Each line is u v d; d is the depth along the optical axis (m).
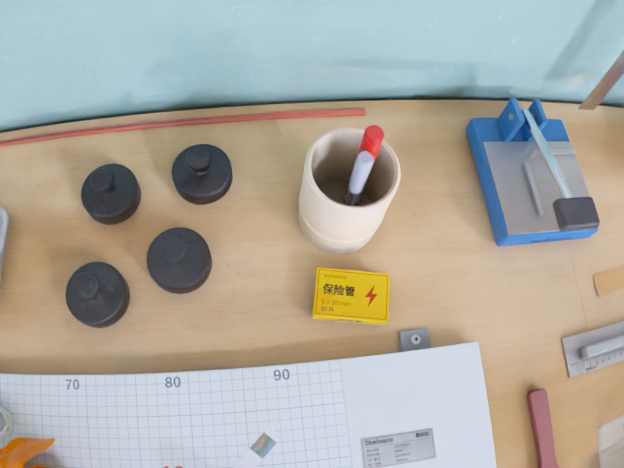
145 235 0.500
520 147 0.534
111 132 0.544
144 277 0.483
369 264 0.505
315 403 0.432
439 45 0.511
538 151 0.505
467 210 0.536
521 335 0.486
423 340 0.474
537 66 0.551
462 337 0.482
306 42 0.492
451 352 0.457
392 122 0.573
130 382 0.426
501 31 0.491
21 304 0.461
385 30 0.485
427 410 0.435
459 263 0.512
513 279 0.509
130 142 0.540
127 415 0.414
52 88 0.497
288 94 0.573
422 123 0.576
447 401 0.439
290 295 0.487
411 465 0.415
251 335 0.469
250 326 0.473
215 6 0.430
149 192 0.518
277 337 0.471
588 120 0.605
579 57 0.532
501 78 0.573
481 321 0.489
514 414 0.454
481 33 0.494
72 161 0.526
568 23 0.474
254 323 0.474
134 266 0.486
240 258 0.498
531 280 0.510
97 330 0.459
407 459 0.417
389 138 0.564
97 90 0.517
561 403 0.460
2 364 0.435
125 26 0.435
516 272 0.512
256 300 0.483
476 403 0.440
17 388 0.411
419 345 0.472
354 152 0.471
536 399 0.450
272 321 0.476
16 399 0.407
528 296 0.503
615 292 0.511
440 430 0.429
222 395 0.429
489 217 0.526
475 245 0.521
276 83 0.551
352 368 0.446
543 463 0.424
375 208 0.412
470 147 0.561
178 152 0.539
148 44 0.464
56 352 0.446
